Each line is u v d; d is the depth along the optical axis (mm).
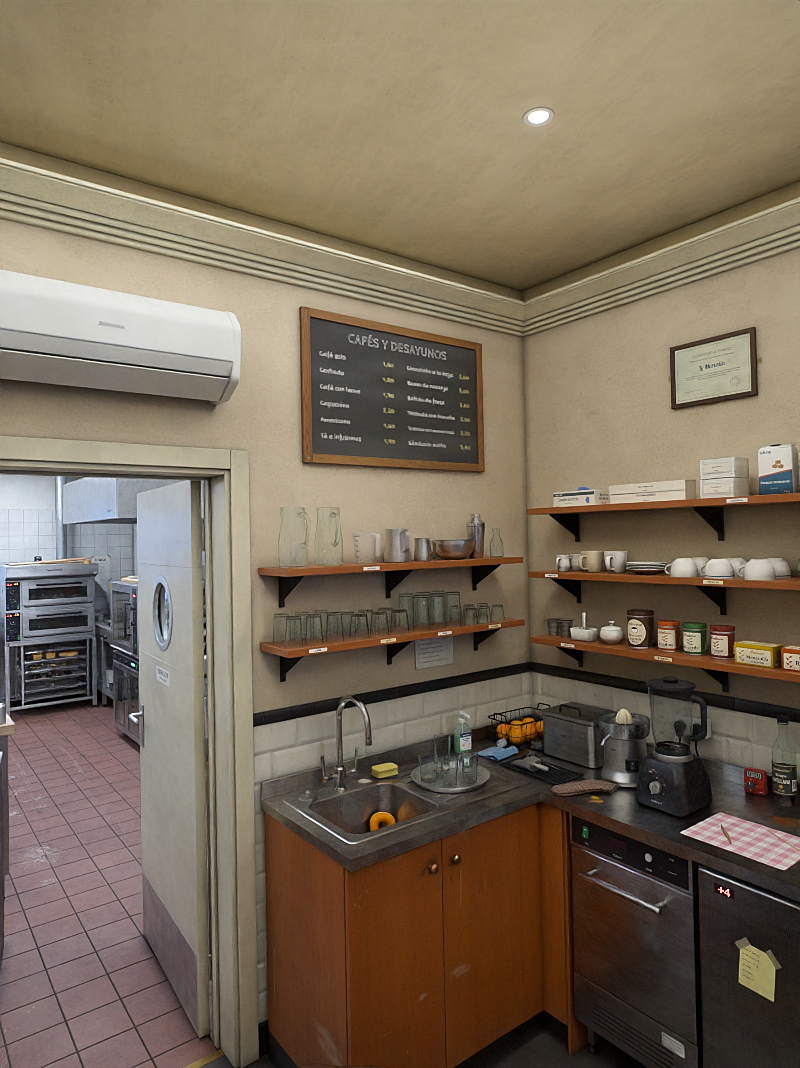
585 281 2828
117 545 8439
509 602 3226
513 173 2239
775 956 1821
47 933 3190
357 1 1503
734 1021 1910
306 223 2566
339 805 2440
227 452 2382
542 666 3235
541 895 2475
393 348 2838
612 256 2921
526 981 2419
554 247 2828
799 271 2324
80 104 1837
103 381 2043
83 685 8160
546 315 3131
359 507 2727
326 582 2626
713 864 1931
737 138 2062
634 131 2016
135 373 2059
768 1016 1836
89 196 2021
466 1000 2243
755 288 2442
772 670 2177
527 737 2987
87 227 2106
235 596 2386
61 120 1905
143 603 3116
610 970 2260
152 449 2227
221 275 2402
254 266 2440
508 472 3245
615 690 2921
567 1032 2444
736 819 2170
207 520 2484
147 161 2122
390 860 2075
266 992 2433
